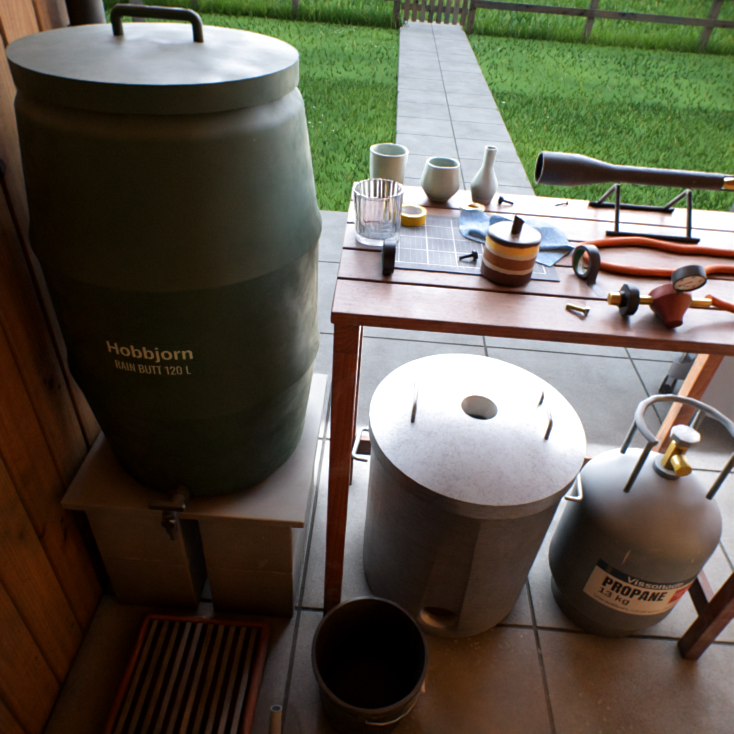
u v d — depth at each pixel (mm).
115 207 819
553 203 1261
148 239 841
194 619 1419
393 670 1401
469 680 1398
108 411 1070
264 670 1386
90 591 1441
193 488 1198
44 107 795
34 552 1171
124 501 1225
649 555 1240
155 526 1278
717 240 1168
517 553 1278
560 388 2269
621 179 1141
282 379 1102
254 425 1122
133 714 1251
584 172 1125
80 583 1383
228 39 936
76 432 1303
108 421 1107
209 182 826
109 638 1421
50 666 1284
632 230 1179
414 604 1416
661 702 1387
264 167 869
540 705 1365
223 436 1101
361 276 970
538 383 1410
